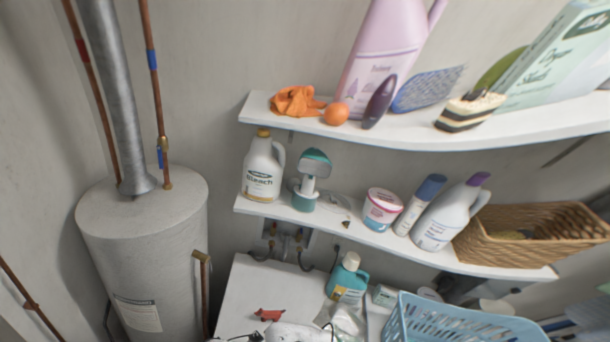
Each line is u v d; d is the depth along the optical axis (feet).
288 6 2.170
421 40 1.858
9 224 2.506
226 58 2.459
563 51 1.898
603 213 2.841
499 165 2.754
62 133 2.824
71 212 3.560
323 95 2.524
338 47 2.267
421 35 1.845
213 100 2.813
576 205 2.844
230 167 3.694
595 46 1.898
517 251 2.692
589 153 2.680
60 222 3.392
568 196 2.948
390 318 3.681
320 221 3.183
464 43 2.209
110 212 3.039
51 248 3.381
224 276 5.978
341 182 3.368
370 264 4.526
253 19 2.247
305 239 4.839
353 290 4.000
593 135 2.577
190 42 2.433
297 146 3.102
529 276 2.822
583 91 2.039
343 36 2.224
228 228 4.809
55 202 3.138
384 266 4.435
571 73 1.970
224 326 4.159
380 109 1.944
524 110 2.072
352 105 2.121
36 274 3.218
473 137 1.964
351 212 3.322
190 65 2.565
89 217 3.022
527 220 3.021
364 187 3.299
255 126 3.003
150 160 3.809
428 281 4.311
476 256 2.820
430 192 2.539
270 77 2.502
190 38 2.414
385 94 1.885
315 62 2.352
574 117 1.935
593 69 1.968
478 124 1.989
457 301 4.092
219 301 6.798
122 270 3.325
